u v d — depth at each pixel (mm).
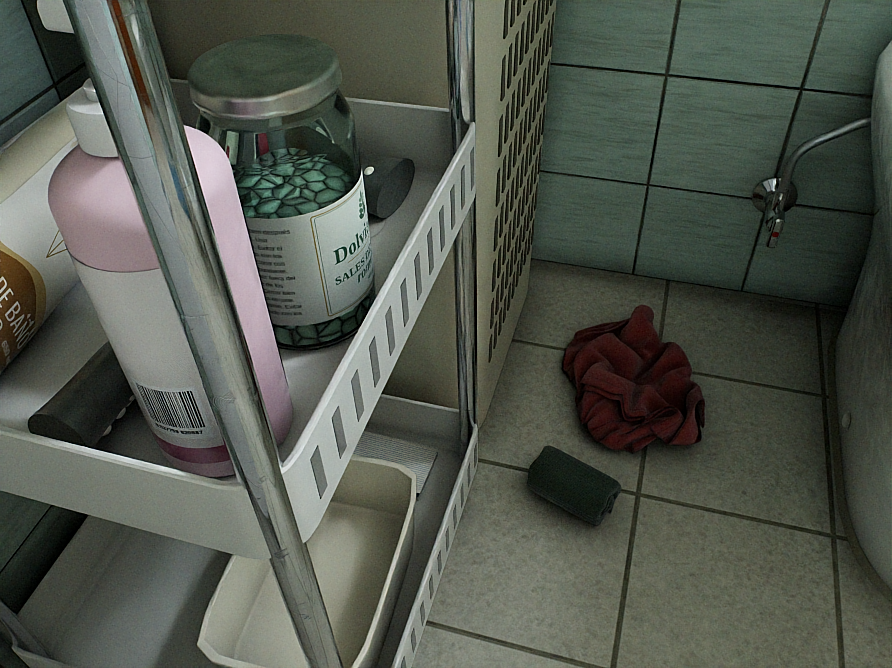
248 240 327
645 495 831
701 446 876
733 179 957
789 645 706
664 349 942
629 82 912
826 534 789
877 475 727
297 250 390
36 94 568
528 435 896
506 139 675
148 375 328
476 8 534
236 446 290
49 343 456
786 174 882
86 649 647
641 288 1080
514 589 757
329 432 351
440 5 523
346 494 728
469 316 641
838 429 879
